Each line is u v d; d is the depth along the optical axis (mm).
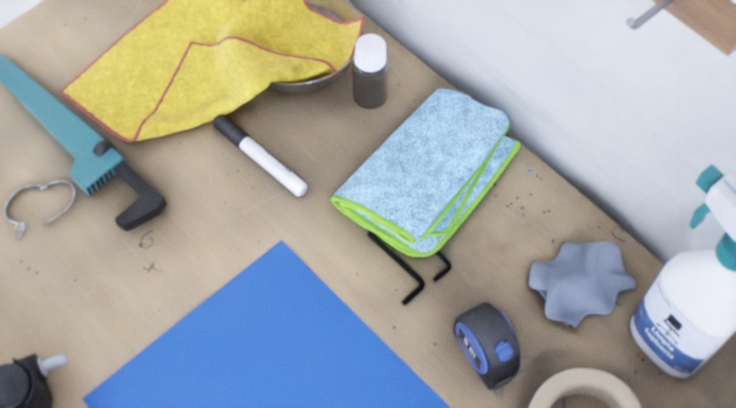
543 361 872
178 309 896
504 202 960
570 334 886
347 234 940
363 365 868
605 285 899
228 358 870
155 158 984
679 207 882
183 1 1094
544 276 903
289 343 878
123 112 1012
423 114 981
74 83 1033
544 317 895
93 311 893
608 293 899
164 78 1036
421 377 863
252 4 1038
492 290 909
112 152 962
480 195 955
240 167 979
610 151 916
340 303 900
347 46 1034
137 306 896
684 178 848
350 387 857
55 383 854
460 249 932
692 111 781
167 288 907
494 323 820
